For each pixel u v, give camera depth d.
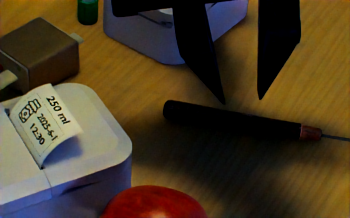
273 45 0.541
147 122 0.611
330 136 0.600
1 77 0.614
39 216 0.503
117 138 0.521
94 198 0.518
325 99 0.641
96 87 0.637
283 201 0.559
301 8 0.732
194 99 0.633
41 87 0.529
